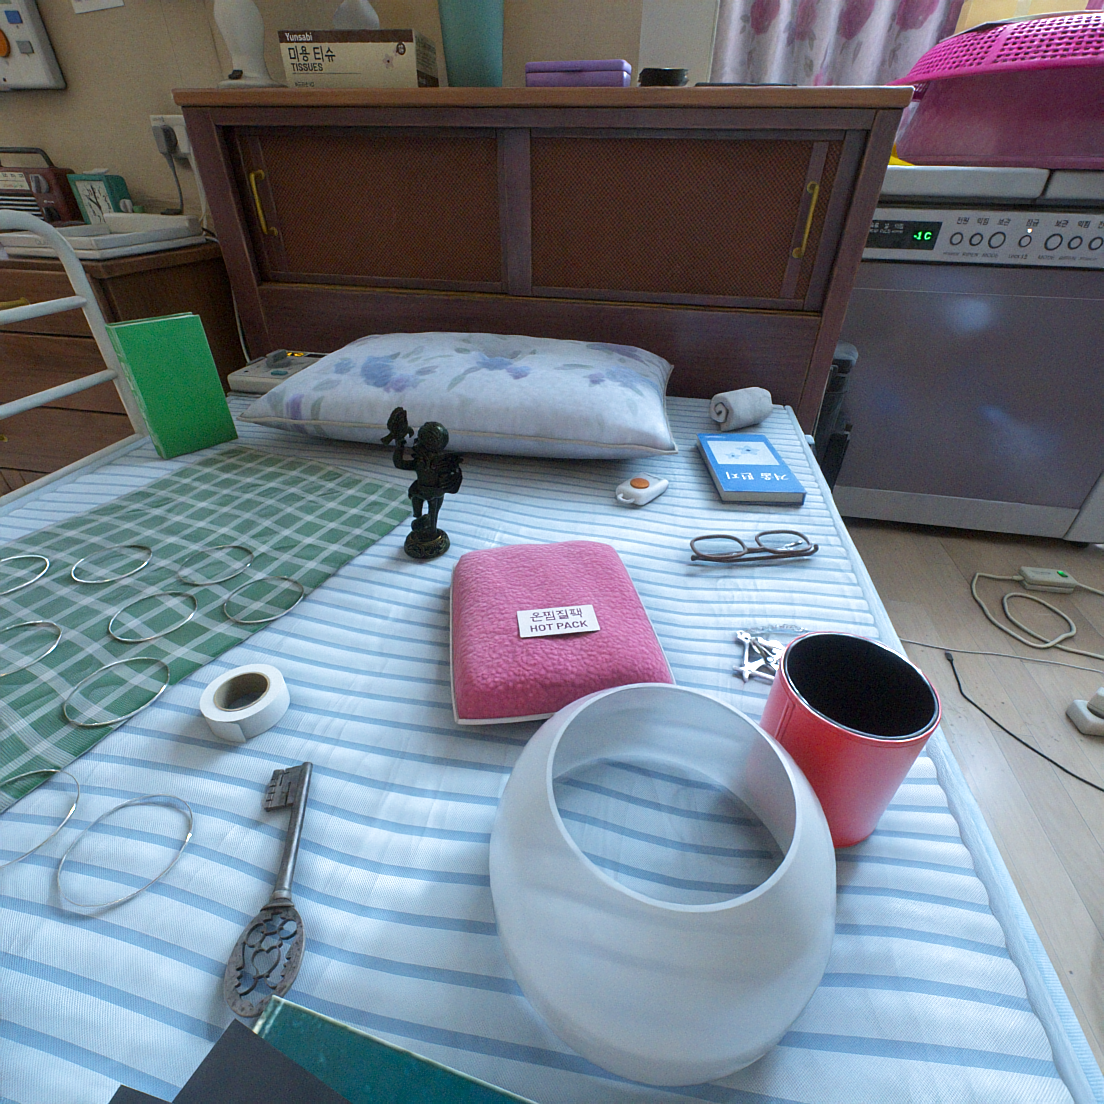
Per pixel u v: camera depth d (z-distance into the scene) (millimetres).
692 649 478
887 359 1422
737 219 916
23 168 1194
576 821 350
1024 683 1182
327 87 925
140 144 1221
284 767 376
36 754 378
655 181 908
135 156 1236
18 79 1162
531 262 1006
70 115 1215
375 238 1052
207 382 765
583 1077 252
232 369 1222
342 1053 232
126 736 395
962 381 1417
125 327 675
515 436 713
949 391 1435
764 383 1022
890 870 326
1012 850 888
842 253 890
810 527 643
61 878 316
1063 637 1279
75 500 669
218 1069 221
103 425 1072
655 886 319
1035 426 1442
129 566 557
